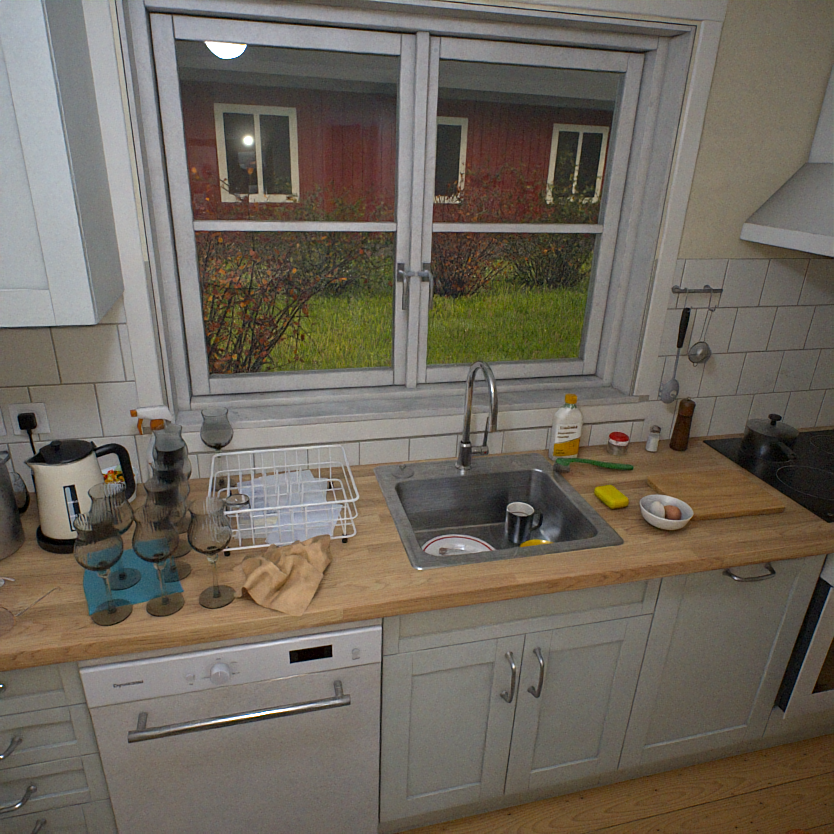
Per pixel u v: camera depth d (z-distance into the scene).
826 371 2.171
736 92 1.704
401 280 1.821
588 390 2.038
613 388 2.064
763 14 1.638
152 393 1.628
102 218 1.330
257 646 1.271
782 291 1.994
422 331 1.903
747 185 1.822
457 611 1.419
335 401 1.871
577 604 1.504
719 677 1.754
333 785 1.491
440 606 1.337
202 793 1.397
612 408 2.003
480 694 1.544
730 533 1.582
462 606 1.406
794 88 1.740
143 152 1.454
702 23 1.603
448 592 1.332
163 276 1.618
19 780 1.307
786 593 1.681
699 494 1.722
